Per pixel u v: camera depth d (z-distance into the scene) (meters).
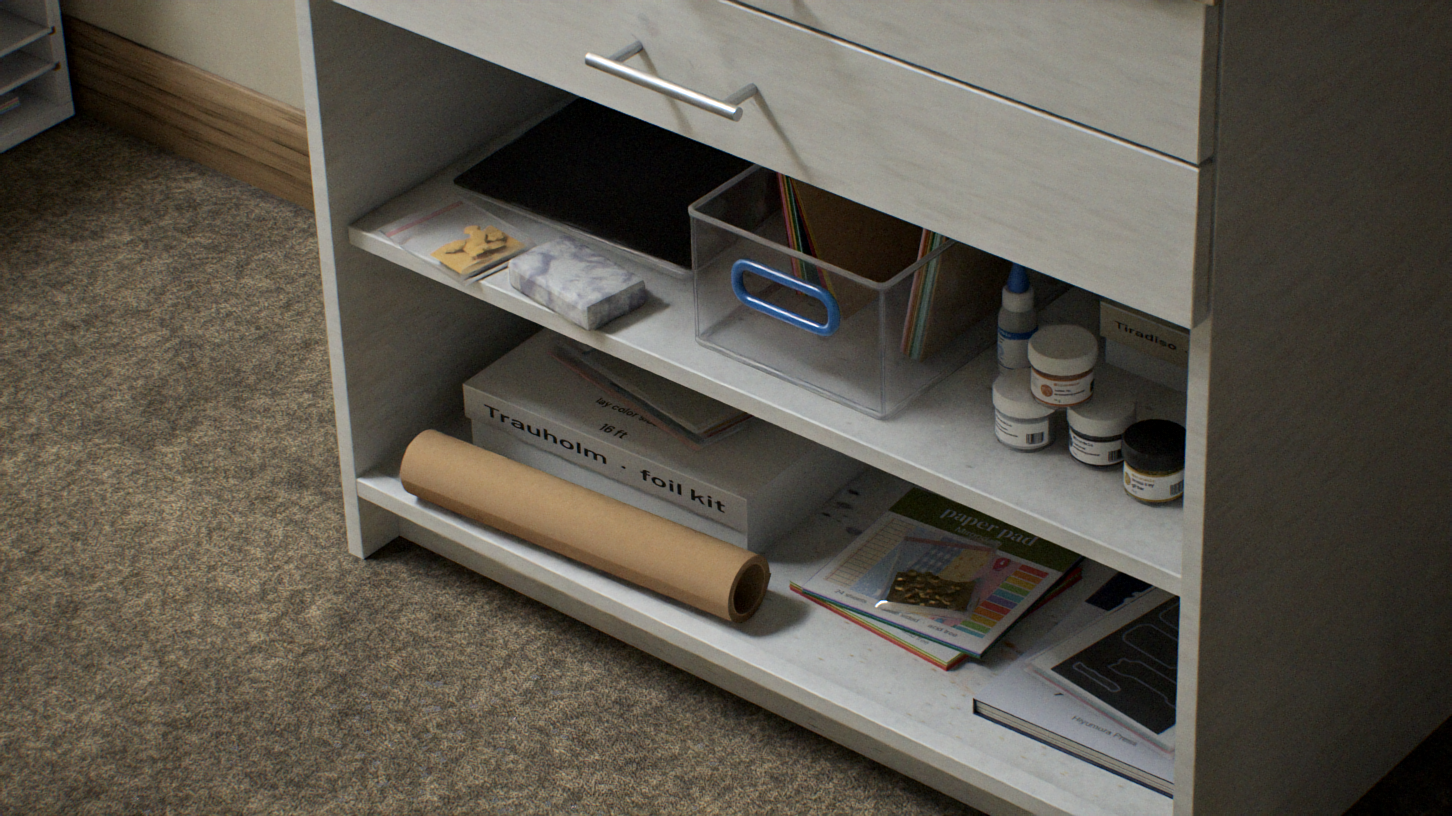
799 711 2.999
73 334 3.482
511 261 2.952
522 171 3.078
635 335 2.907
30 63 3.754
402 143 3.064
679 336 2.904
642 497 3.088
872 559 3.023
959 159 2.559
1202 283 2.487
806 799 2.935
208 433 3.351
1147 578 2.667
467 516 3.093
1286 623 2.732
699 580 2.967
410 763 2.982
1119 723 2.852
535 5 2.750
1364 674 2.856
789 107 2.636
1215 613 2.645
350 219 3.047
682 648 3.055
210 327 3.486
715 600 2.963
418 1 2.825
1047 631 2.967
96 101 3.778
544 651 3.091
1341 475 2.722
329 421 3.361
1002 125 2.522
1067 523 2.700
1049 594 2.995
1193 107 2.417
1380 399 2.729
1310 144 2.531
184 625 3.131
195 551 3.212
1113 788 2.816
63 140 3.760
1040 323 2.906
